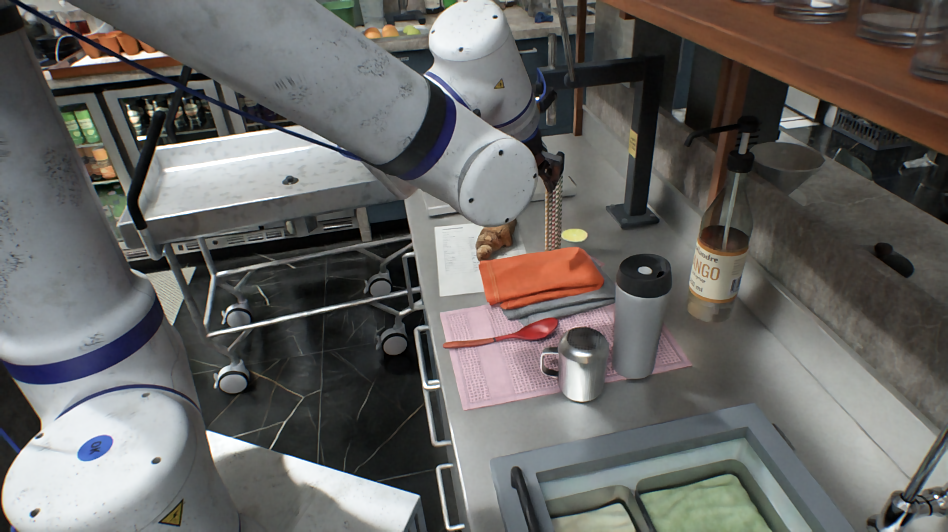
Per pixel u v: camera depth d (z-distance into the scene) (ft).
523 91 2.468
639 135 3.665
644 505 2.488
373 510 2.497
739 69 2.793
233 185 6.410
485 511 2.220
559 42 8.512
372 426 6.340
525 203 2.043
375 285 8.129
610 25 4.558
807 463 2.323
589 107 5.227
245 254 9.501
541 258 3.551
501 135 1.940
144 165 4.843
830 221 3.883
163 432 1.725
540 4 8.811
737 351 2.885
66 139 1.726
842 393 2.535
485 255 3.629
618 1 2.424
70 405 1.901
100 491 1.559
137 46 8.034
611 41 4.588
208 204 6.045
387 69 1.622
